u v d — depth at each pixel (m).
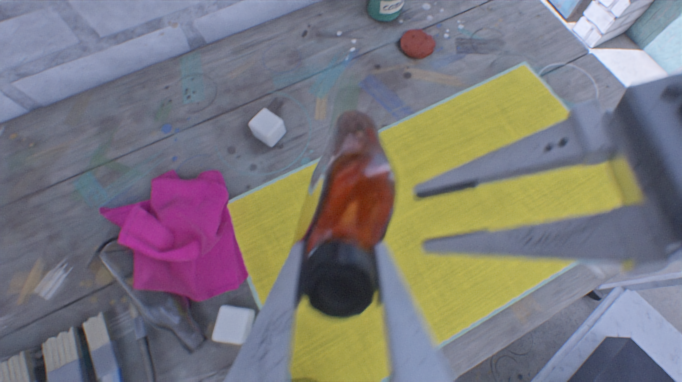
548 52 0.668
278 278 0.151
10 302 0.497
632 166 0.150
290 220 0.541
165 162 0.578
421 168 0.574
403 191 0.560
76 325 0.486
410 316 0.135
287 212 0.545
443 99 0.627
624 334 1.081
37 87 0.586
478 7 0.709
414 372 0.115
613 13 1.600
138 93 0.628
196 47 0.670
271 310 0.136
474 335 0.485
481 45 0.673
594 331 1.083
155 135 0.597
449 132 0.599
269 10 0.678
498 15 0.702
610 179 0.568
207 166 0.576
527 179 0.568
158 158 0.581
